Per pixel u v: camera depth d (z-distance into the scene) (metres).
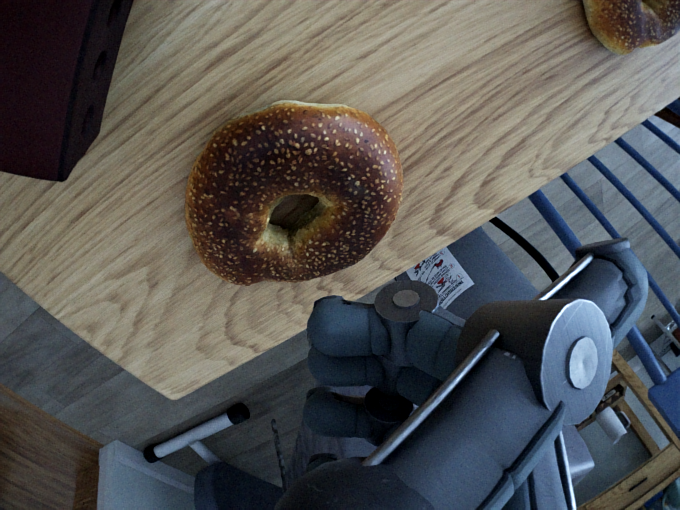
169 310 0.230
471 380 0.058
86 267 0.200
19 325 1.044
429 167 0.218
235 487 1.439
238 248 0.190
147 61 0.153
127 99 0.159
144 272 0.211
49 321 1.067
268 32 0.160
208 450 1.484
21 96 0.102
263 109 0.167
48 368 1.167
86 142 0.144
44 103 0.107
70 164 0.129
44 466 1.488
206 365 0.263
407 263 0.254
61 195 0.174
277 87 0.175
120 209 0.187
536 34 0.185
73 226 0.185
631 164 1.288
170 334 0.240
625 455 1.955
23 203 0.169
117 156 0.172
